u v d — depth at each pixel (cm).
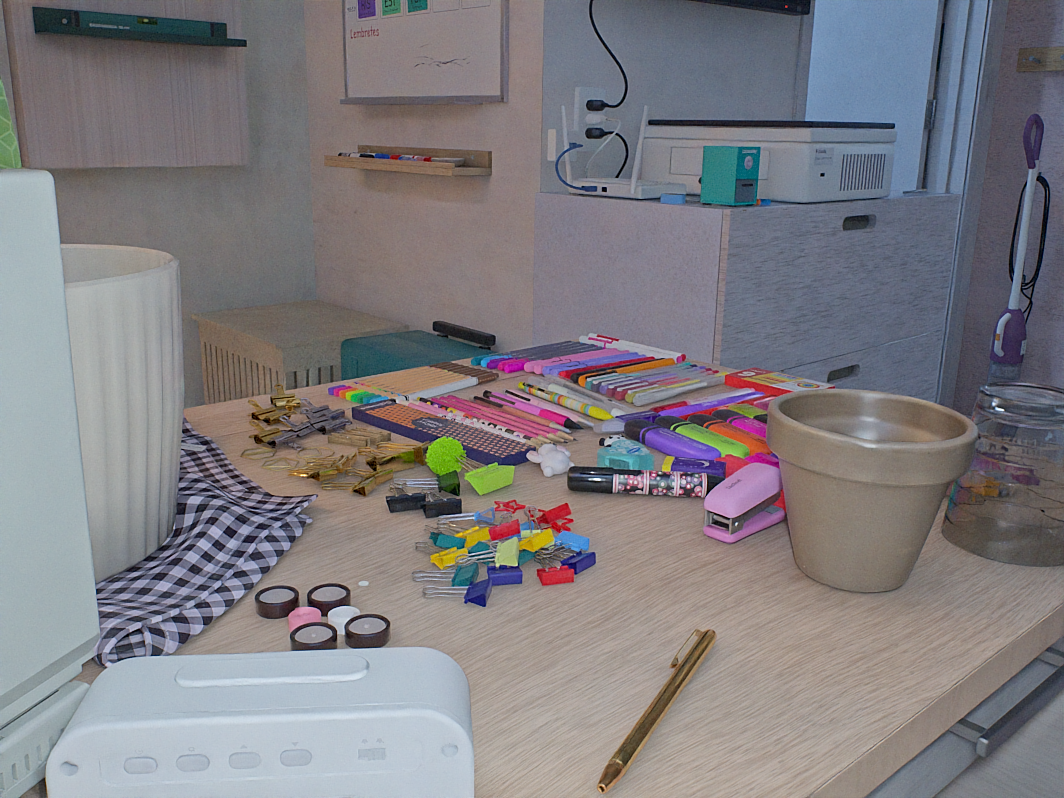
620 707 44.8
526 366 104.9
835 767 40.9
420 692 32.2
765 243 165.6
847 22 327.3
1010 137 310.8
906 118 316.7
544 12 184.2
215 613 51.8
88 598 39.6
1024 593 56.7
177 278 57.0
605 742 42.3
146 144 222.4
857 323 191.4
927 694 46.3
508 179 199.3
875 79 322.8
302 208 258.1
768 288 168.9
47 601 37.5
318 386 98.2
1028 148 293.7
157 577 54.4
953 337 326.1
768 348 172.8
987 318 325.4
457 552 58.8
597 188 182.6
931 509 54.3
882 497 52.9
